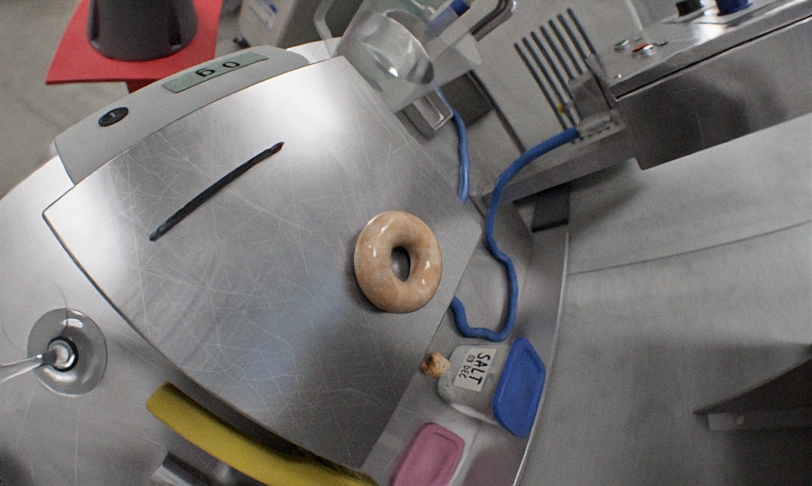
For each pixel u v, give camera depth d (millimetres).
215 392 119
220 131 156
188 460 145
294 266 174
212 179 148
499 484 278
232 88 188
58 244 119
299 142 197
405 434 294
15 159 379
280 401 142
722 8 111
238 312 142
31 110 415
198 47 378
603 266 474
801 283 140
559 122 599
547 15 436
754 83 109
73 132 111
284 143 189
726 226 294
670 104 178
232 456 135
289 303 165
